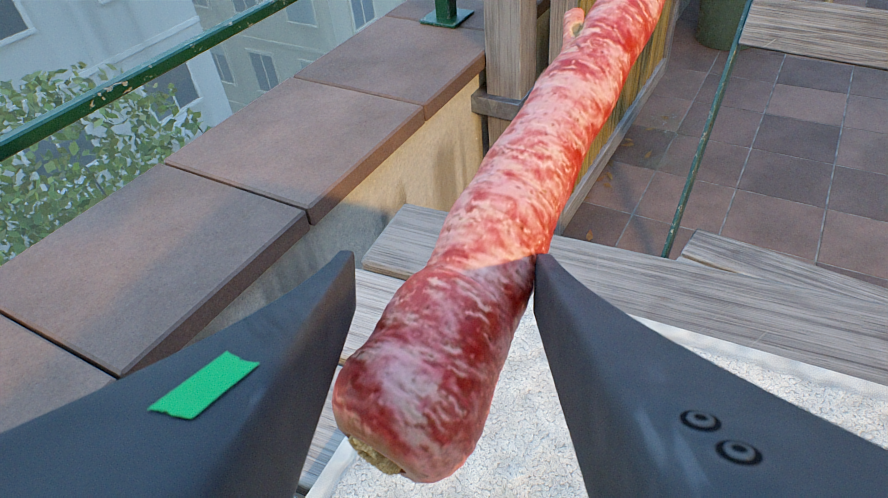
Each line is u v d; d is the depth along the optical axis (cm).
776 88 186.6
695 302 29.3
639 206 149.4
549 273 12.5
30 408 49.6
